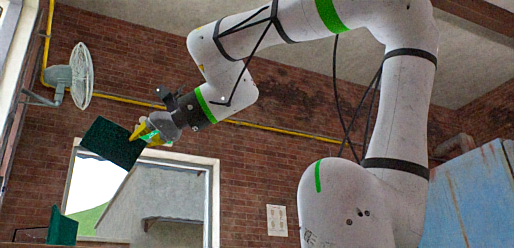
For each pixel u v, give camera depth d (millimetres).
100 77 3941
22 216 3118
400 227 670
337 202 599
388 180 761
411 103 816
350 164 636
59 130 3538
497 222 3272
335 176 618
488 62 5300
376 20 781
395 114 816
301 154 4594
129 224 7248
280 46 4850
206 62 1008
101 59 4036
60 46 3906
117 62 4099
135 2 4158
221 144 4193
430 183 3915
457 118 6264
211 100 1041
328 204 602
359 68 5296
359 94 5510
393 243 599
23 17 2597
